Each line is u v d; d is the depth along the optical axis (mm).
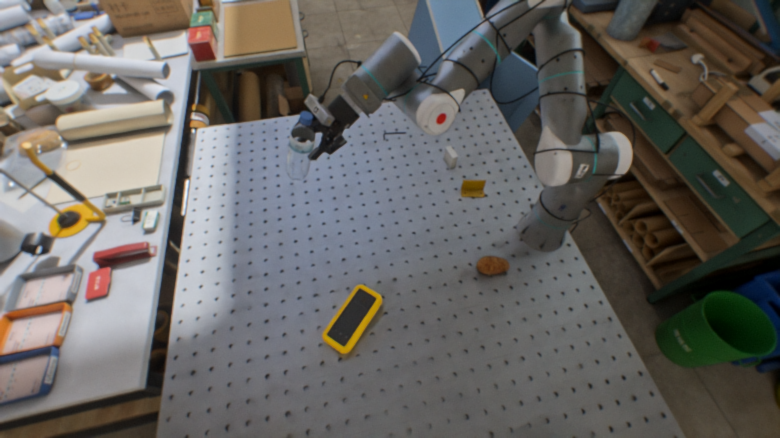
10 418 906
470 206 1269
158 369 1502
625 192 1970
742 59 1586
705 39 1721
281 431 886
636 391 937
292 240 1191
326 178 1341
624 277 1932
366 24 3369
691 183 1497
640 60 1686
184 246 1178
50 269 1094
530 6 777
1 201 1273
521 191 1307
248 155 1406
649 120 1624
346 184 1325
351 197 1291
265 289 1103
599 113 1953
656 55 1709
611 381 951
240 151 1418
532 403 921
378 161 1389
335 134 880
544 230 1107
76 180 1320
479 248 1185
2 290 1086
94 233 1199
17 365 961
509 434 883
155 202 1254
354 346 1000
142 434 1525
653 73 1611
